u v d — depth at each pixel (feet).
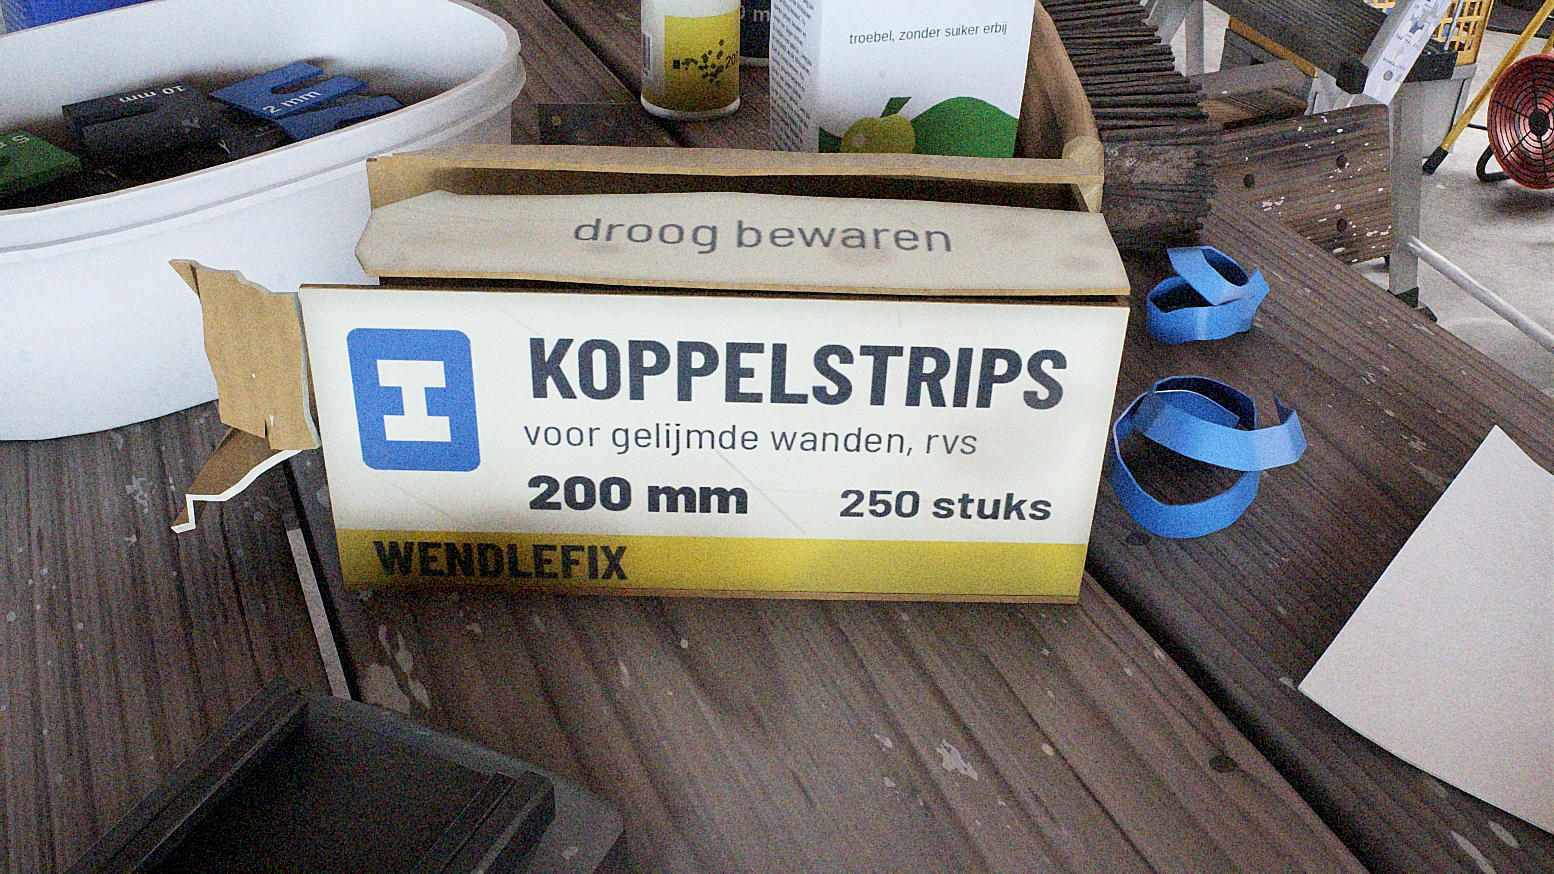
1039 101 2.331
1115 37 2.494
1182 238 2.219
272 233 1.770
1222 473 1.773
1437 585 1.567
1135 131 2.134
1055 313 1.382
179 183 1.649
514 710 1.409
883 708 1.429
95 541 1.595
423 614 1.517
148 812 1.017
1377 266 8.918
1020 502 1.495
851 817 1.315
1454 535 1.627
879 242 1.415
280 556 1.587
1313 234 3.152
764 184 1.612
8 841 1.254
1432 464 1.803
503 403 1.426
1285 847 1.300
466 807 1.034
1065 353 1.405
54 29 2.060
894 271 1.386
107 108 1.985
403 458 1.458
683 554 1.524
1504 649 1.515
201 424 1.786
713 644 1.496
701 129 2.580
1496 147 9.643
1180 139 2.131
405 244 1.382
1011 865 1.276
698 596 1.553
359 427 1.439
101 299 1.672
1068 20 2.564
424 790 1.095
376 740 1.135
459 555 1.522
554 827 1.091
